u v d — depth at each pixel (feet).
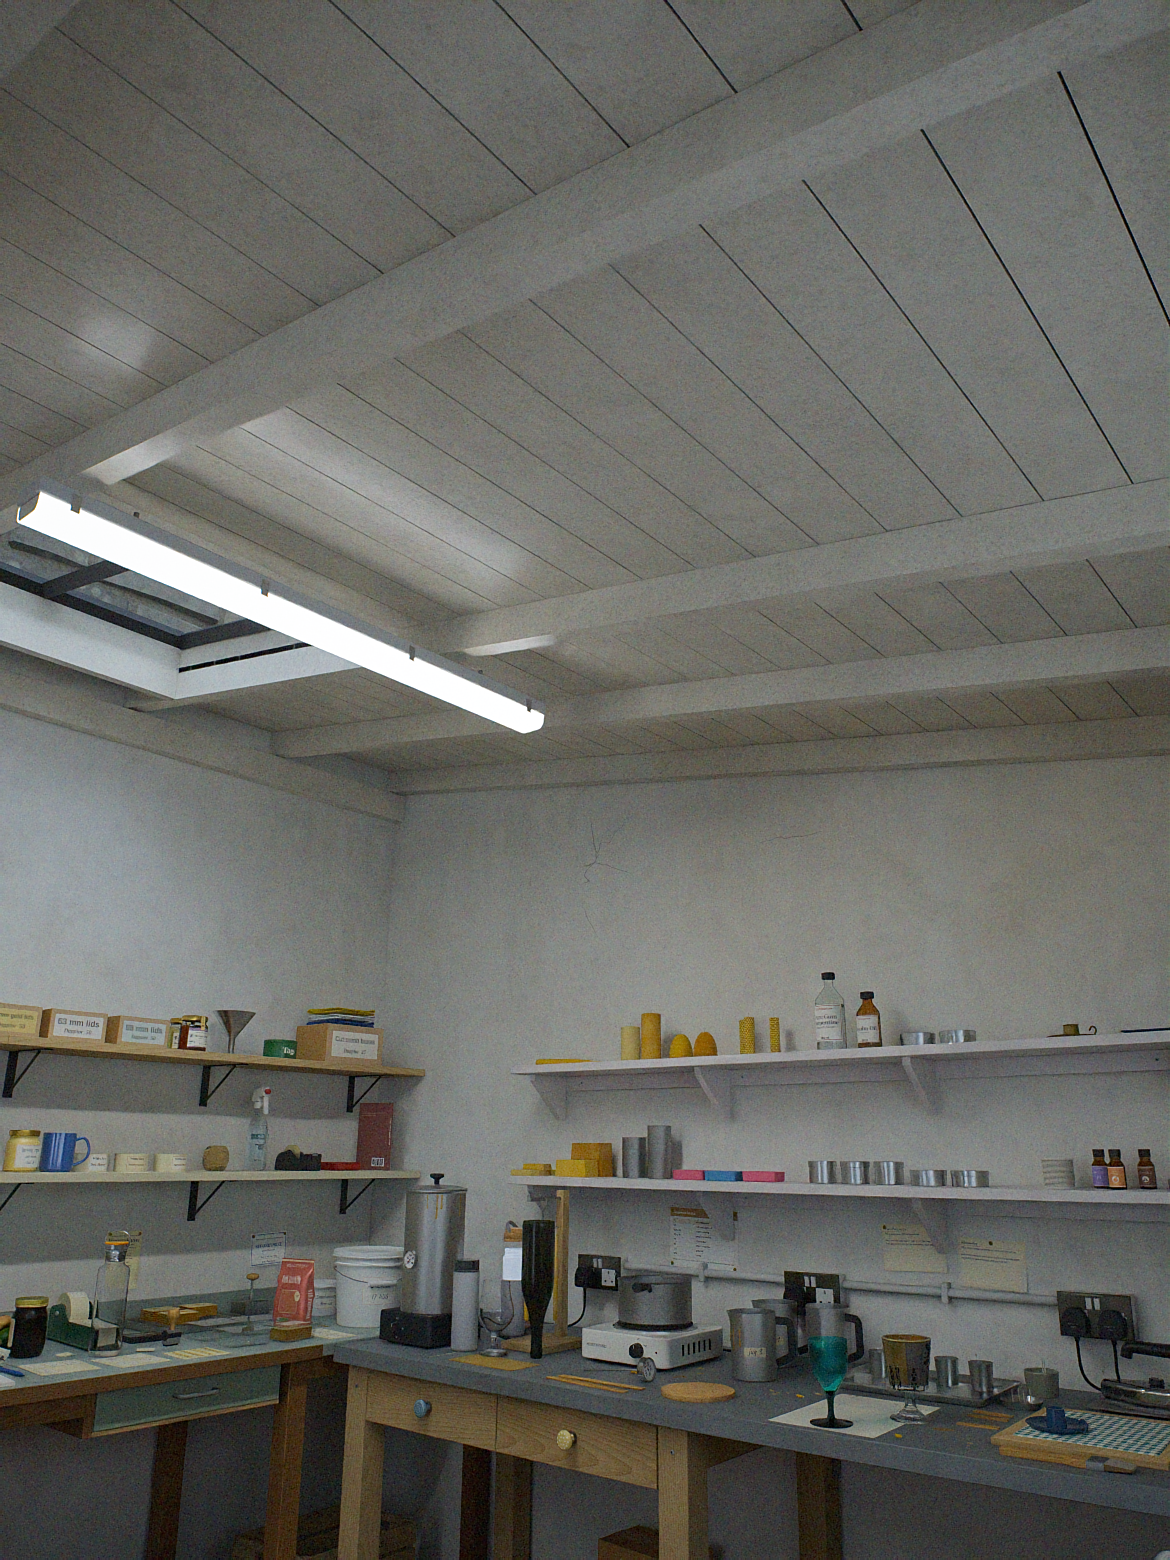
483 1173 11.193
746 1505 8.625
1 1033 8.835
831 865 9.578
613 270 4.085
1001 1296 7.778
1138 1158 7.521
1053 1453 5.687
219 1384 8.357
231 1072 11.071
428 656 7.605
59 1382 7.340
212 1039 10.978
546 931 11.470
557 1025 11.065
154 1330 9.219
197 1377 8.233
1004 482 5.174
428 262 4.081
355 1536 8.418
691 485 5.603
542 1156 10.772
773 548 6.182
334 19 3.159
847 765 9.514
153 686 10.100
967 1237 8.091
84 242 4.298
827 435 4.987
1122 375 4.281
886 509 5.579
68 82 3.505
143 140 3.722
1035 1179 7.905
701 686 8.553
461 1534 10.006
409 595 7.617
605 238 3.546
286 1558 8.470
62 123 3.685
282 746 12.024
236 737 11.887
